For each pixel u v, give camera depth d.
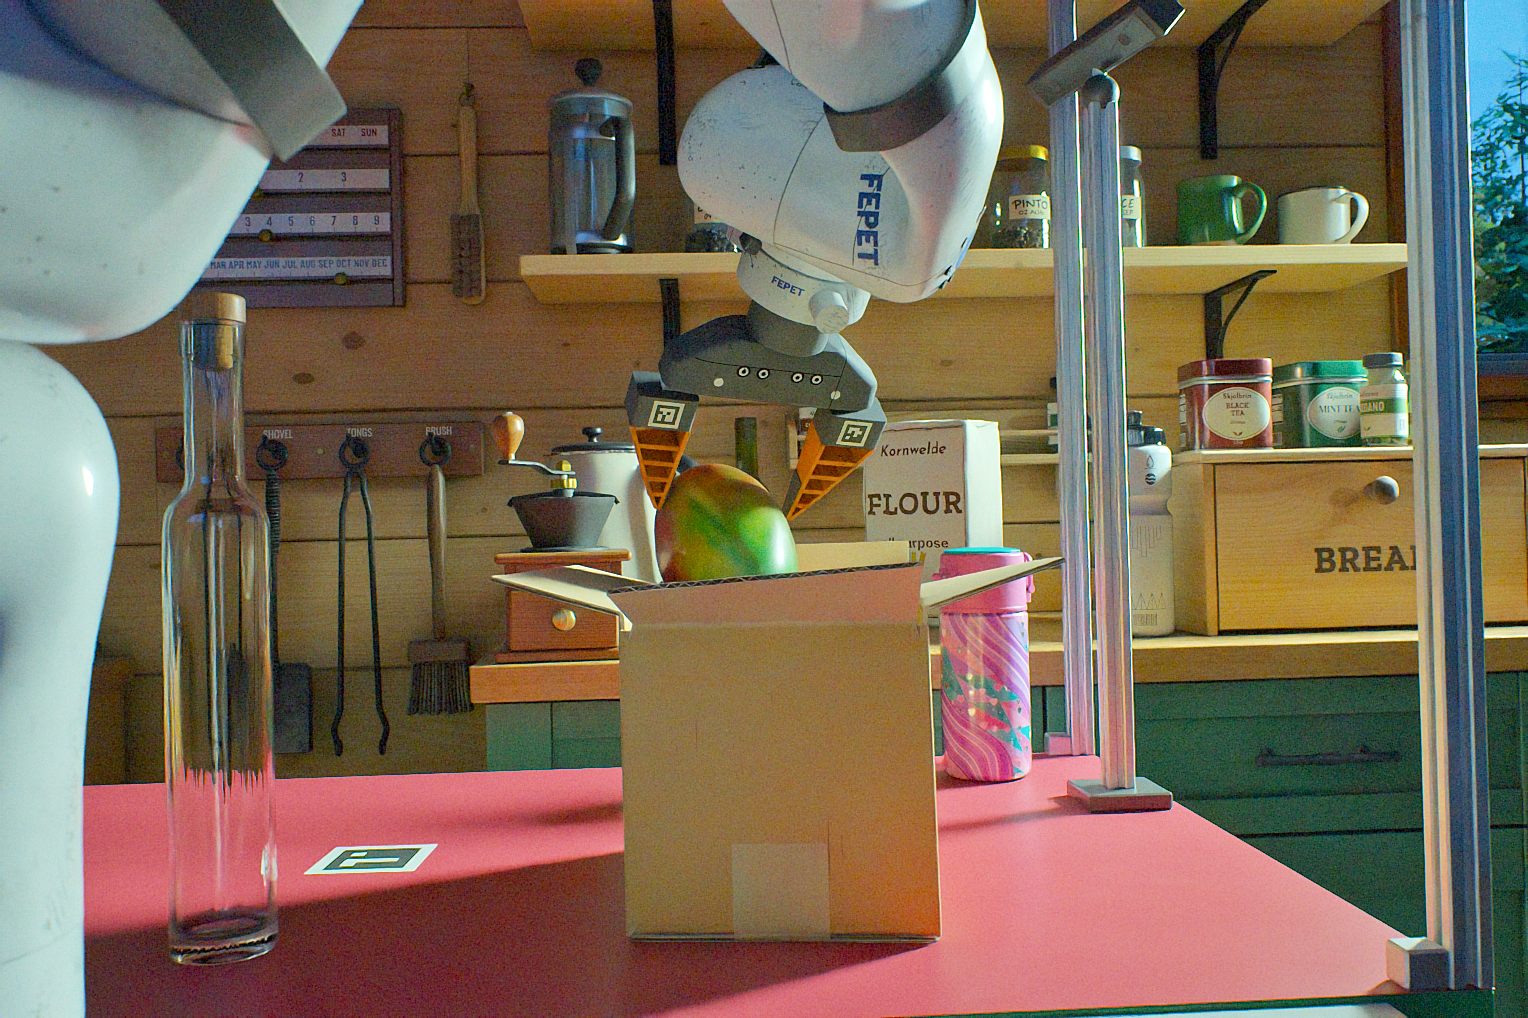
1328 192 1.644
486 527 1.732
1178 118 1.787
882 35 0.490
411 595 1.726
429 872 0.826
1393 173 1.783
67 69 0.253
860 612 0.663
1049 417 1.732
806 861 0.674
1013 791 1.023
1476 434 0.589
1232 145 1.793
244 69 0.272
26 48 0.246
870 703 0.671
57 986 0.333
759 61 0.654
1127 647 0.969
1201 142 1.782
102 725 1.630
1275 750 1.320
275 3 0.266
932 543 1.544
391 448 1.708
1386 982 0.598
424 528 1.728
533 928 0.707
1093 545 1.774
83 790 1.115
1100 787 0.973
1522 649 1.308
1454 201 0.591
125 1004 0.608
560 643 1.269
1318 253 1.582
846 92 0.501
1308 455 1.376
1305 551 1.379
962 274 1.592
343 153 1.713
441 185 1.735
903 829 0.669
